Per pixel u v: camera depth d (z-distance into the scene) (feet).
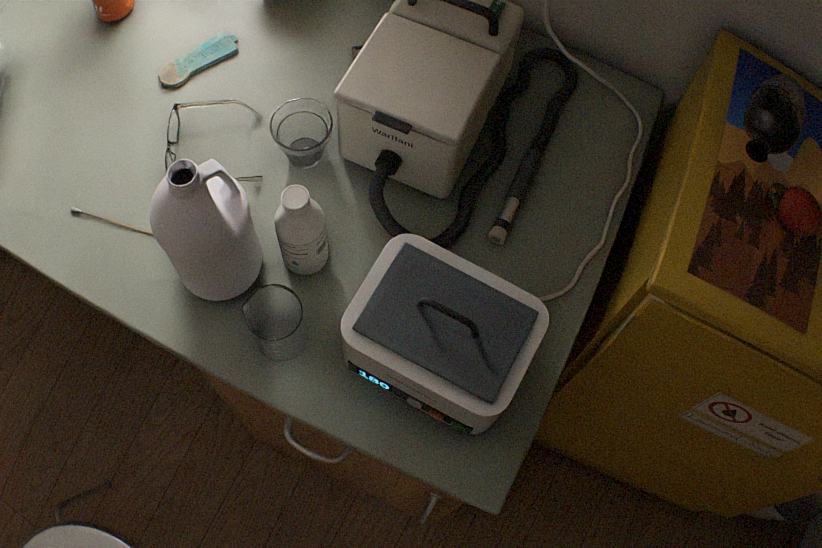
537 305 2.808
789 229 2.636
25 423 5.821
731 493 4.277
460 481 2.954
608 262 4.110
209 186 2.849
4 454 5.692
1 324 6.160
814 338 2.532
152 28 3.810
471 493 2.935
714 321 2.592
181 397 5.995
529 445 3.020
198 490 5.703
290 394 3.072
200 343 3.142
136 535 5.521
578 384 3.819
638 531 5.656
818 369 2.485
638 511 5.724
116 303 3.197
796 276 2.629
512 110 3.648
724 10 3.084
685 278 2.613
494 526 5.673
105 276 3.244
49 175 3.441
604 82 3.679
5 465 5.654
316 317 3.205
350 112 3.082
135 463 5.758
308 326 3.188
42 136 3.530
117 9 3.728
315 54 3.747
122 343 6.152
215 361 3.114
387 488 4.426
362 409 3.058
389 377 2.824
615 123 3.647
